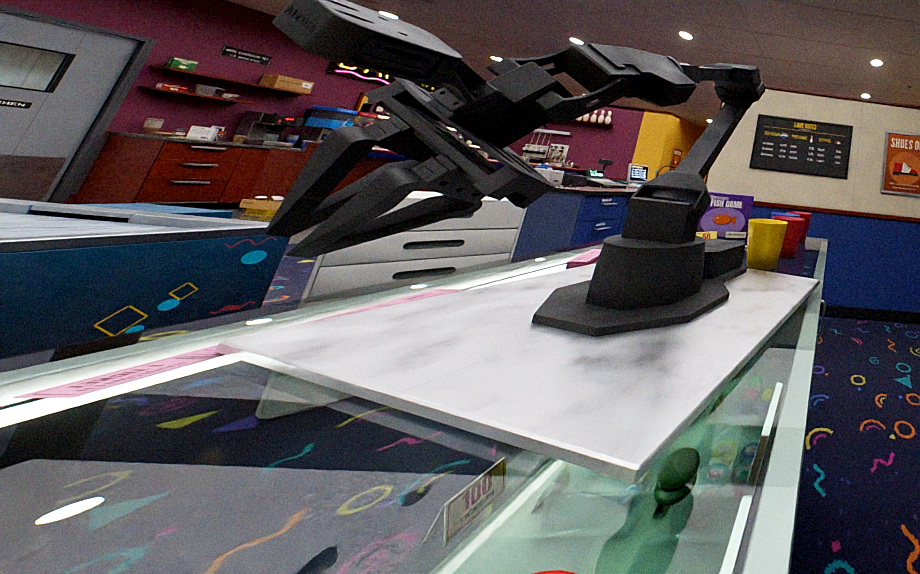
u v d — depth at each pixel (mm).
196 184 3538
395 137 212
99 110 3265
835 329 2262
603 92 278
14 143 2945
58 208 843
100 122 3261
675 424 196
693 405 214
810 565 815
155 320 745
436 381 210
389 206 191
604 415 196
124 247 703
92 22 3178
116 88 3322
